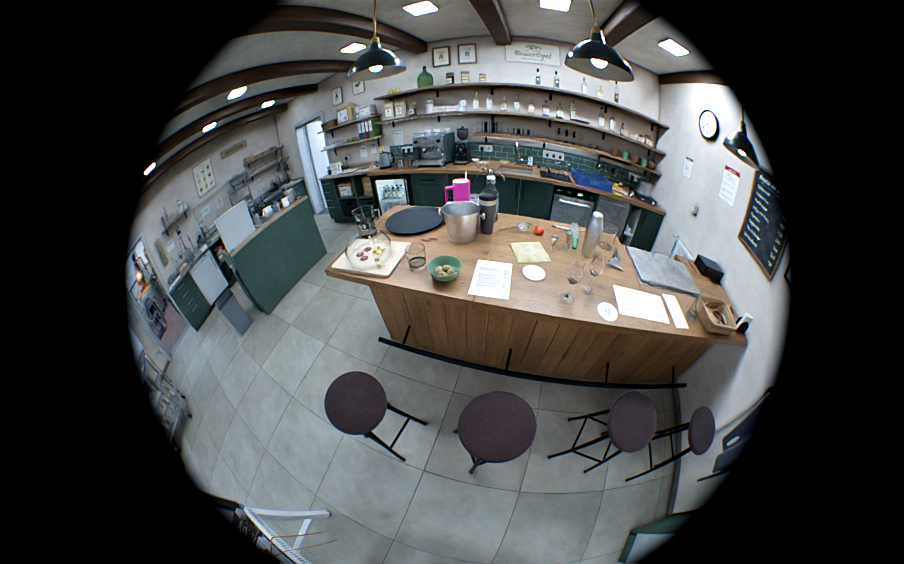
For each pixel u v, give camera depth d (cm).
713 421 34.9
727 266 67.0
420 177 236.5
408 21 92.1
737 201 46.5
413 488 89.2
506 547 52.9
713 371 65.0
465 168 222.5
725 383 47.2
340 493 78.1
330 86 210.4
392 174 247.9
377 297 142.1
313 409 123.5
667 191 151.4
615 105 134.8
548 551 43.8
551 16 67.8
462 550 53.5
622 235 202.3
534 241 107.6
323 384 140.8
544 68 151.7
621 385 107.2
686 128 85.3
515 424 68.6
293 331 178.3
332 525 55.4
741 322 40.9
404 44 131.2
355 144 281.0
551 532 56.2
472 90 196.6
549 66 147.6
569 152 214.6
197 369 113.2
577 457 95.3
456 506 80.1
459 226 99.5
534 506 74.8
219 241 225.9
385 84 206.6
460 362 133.9
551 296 79.3
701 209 96.5
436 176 230.9
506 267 92.8
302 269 241.2
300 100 227.9
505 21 93.6
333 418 68.7
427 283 87.3
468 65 173.0
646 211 172.3
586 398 126.6
